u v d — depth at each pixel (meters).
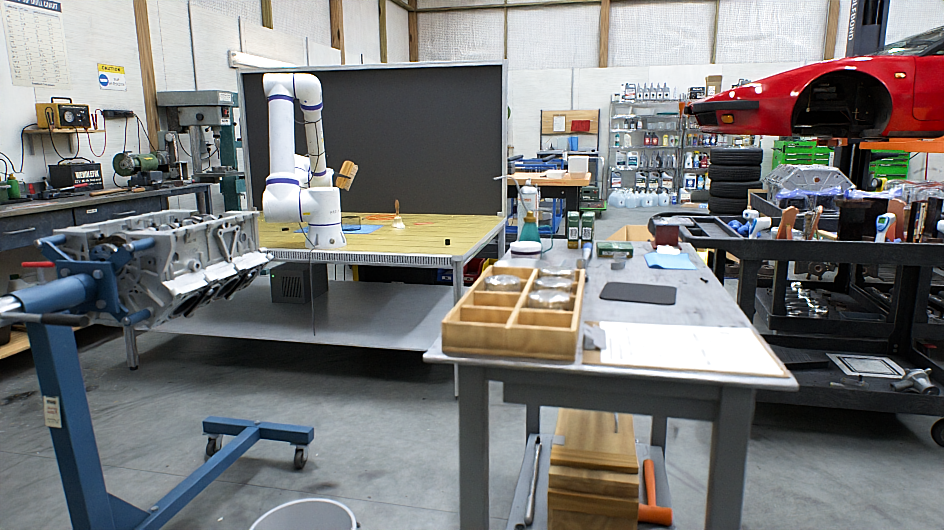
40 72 3.846
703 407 1.022
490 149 3.872
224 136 5.238
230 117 5.189
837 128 5.029
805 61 9.971
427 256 2.698
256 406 2.806
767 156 10.399
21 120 3.734
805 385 2.408
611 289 1.443
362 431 2.562
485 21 11.110
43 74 3.867
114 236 1.609
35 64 3.810
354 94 3.999
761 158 7.491
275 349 3.545
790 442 2.441
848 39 6.578
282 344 3.628
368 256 2.763
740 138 10.025
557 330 1.000
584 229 1.950
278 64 6.509
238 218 1.862
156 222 1.966
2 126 3.618
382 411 2.744
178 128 4.870
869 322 3.189
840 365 2.771
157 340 3.718
